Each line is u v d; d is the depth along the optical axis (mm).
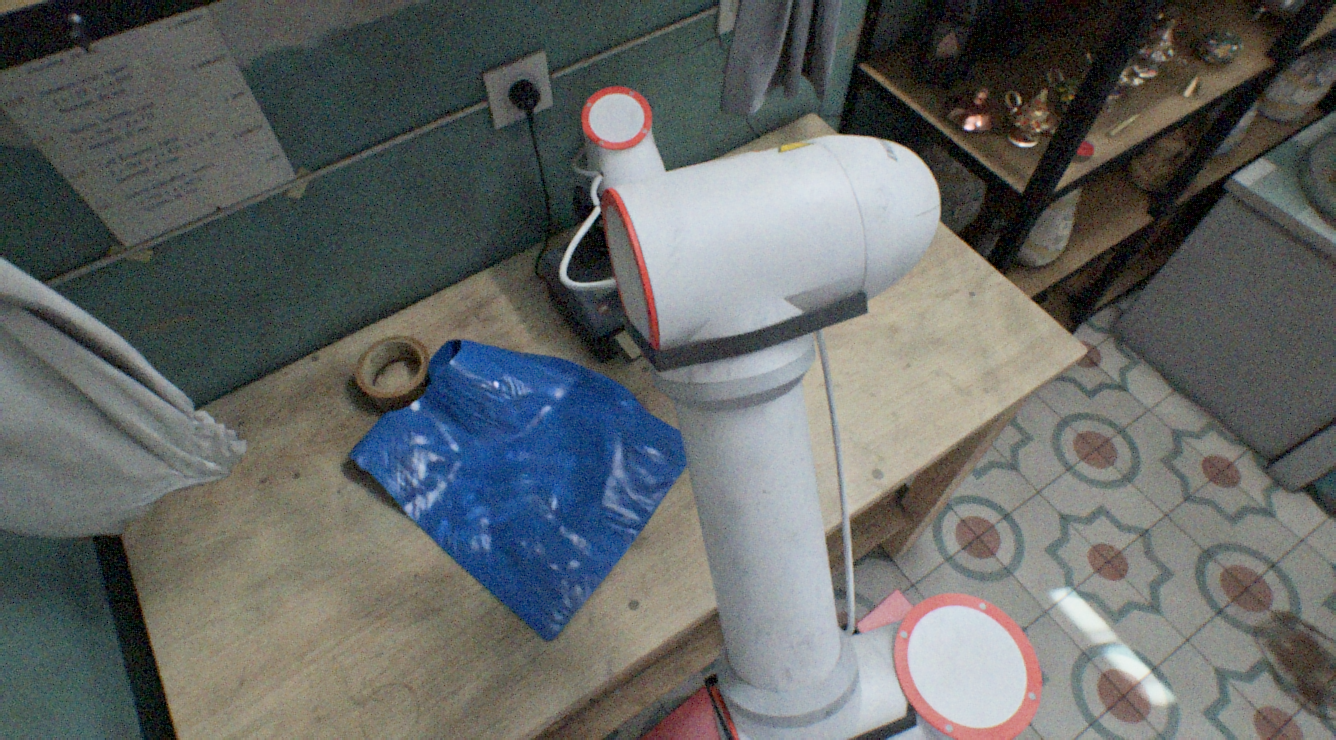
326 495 983
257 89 798
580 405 1032
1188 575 1723
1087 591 1707
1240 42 1293
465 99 949
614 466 972
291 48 788
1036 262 1535
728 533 552
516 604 899
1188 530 1779
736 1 1069
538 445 1013
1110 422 1933
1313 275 1583
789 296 485
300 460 1011
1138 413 1946
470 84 937
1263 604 1689
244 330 1013
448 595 911
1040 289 1540
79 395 648
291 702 851
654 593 908
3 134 703
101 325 609
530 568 923
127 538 957
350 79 847
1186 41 1355
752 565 554
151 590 921
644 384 1064
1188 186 1570
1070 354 1078
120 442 704
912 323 1111
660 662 1435
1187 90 1269
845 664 609
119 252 837
